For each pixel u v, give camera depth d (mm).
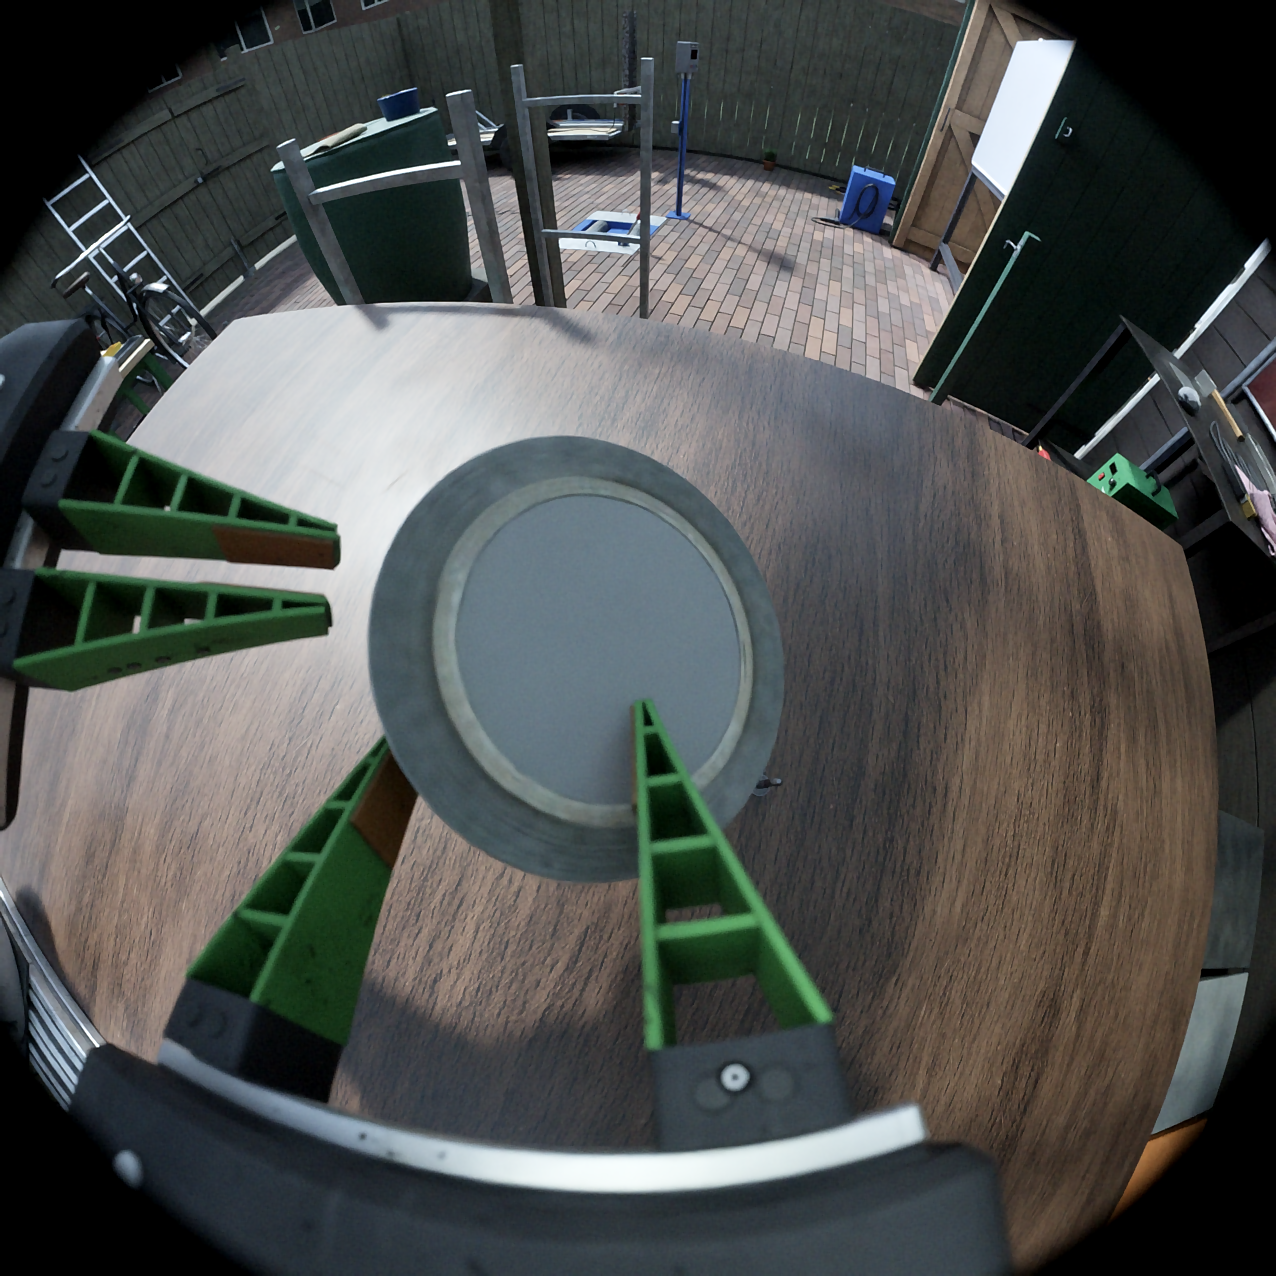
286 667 360
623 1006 274
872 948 285
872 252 2153
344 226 772
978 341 1215
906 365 1671
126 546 69
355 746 337
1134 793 314
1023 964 268
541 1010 271
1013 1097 218
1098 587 400
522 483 104
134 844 287
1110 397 1169
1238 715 610
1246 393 546
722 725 120
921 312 1879
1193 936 245
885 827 318
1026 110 775
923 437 464
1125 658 368
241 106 1253
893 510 423
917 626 378
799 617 379
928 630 377
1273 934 311
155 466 66
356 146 598
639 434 450
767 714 129
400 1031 257
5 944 163
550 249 1221
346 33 1397
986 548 411
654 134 2844
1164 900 268
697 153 2961
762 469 435
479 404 470
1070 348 1112
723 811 115
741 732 123
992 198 1587
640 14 1699
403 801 99
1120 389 1113
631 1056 259
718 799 114
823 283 1912
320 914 63
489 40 1971
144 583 61
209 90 943
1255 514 404
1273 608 530
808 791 330
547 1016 270
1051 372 1244
